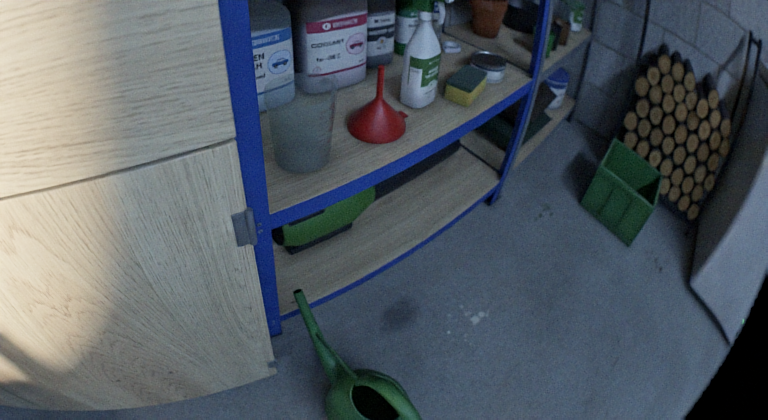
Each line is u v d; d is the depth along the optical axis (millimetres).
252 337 421
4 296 235
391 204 953
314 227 777
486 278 729
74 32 192
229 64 387
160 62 221
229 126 259
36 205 220
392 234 851
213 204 283
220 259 315
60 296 261
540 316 524
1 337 252
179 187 263
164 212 267
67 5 184
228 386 512
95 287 272
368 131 636
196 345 380
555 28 915
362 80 860
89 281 267
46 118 202
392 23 874
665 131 535
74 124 212
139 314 310
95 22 195
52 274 248
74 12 187
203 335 373
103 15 195
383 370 570
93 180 233
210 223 290
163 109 234
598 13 1017
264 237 523
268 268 564
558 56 864
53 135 208
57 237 237
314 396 538
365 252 813
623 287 395
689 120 392
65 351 300
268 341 449
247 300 366
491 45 987
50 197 222
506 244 811
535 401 281
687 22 438
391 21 869
